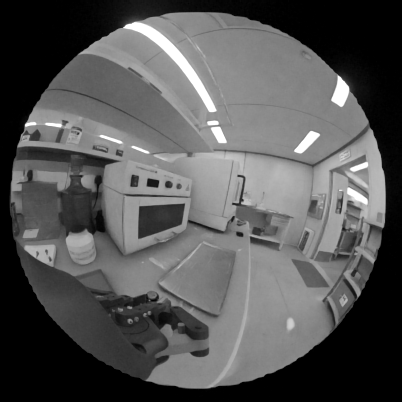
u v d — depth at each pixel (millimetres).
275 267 1189
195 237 406
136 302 71
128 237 197
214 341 54
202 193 546
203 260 262
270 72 366
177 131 638
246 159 2702
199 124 1046
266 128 1403
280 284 808
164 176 279
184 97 1123
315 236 1311
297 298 490
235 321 88
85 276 85
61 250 88
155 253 250
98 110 293
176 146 939
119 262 171
